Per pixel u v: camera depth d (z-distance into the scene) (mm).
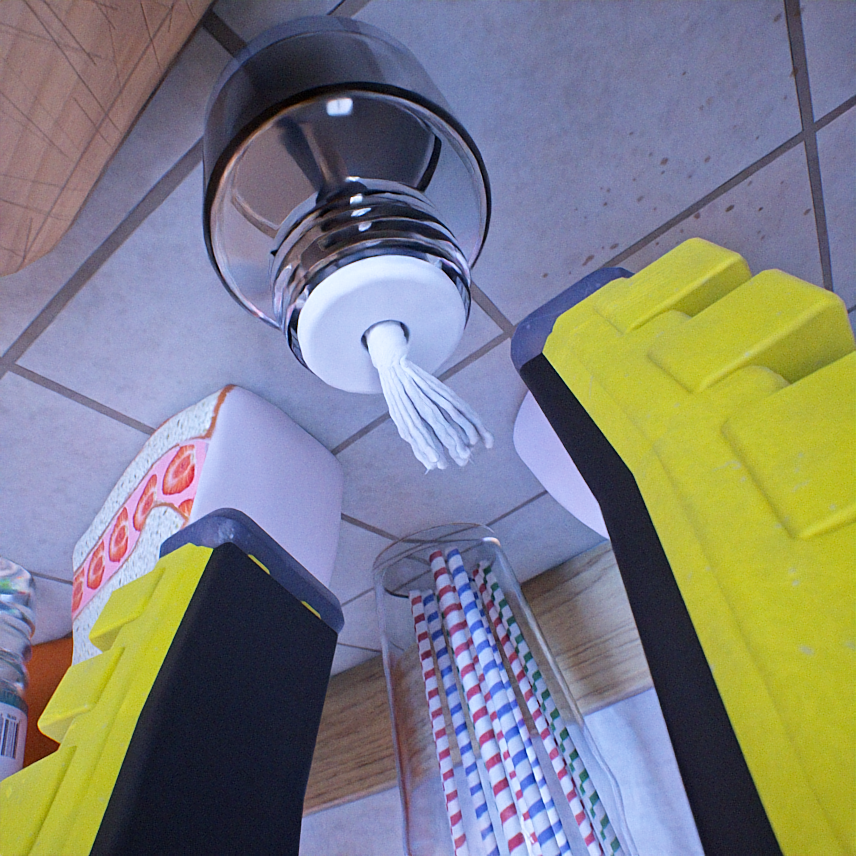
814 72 138
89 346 150
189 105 112
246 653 59
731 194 163
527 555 321
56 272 132
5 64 84
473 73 121
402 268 78
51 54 85
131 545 170
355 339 84
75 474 186
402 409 84
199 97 112
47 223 105
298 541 180
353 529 254
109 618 63
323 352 85
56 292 136
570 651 316
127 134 99
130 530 173
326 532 193
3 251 107
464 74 121
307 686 64
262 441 168
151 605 60
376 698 373
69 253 129
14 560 213
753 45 129
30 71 86
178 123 114
